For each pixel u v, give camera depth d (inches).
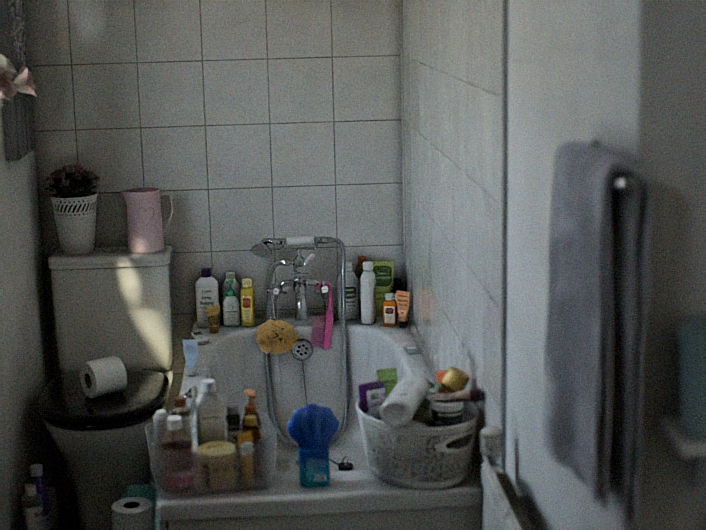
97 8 149.26
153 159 153.65
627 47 59.19
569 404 62.65
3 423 128.89
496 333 95.42
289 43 151.83
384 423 101.60
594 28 64.99
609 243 56.14
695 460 61.64
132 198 149.29
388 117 154.67
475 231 103.51
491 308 97.21
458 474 102.71
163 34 150.51
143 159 153.56
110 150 153.04
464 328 111.36
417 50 137.85
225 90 152.49
